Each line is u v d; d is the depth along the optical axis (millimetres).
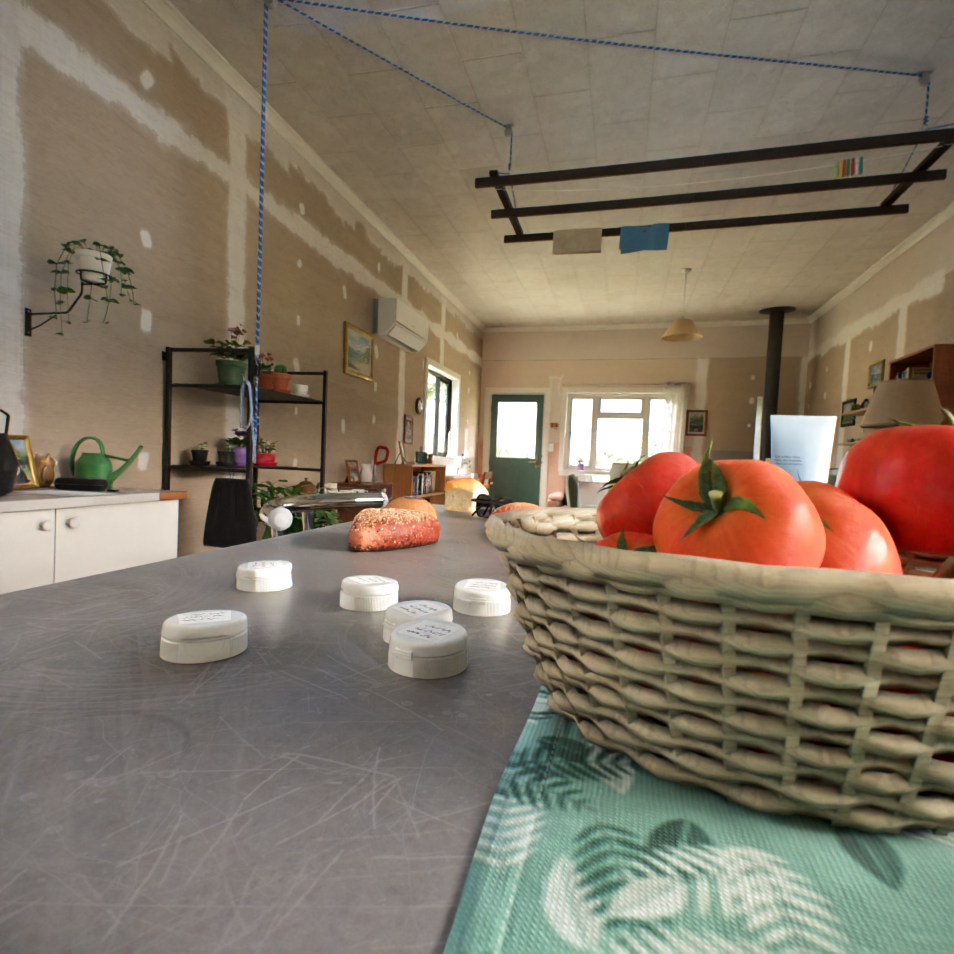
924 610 152
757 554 172
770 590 159
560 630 213
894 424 3383
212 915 141
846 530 199
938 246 4474
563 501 8082
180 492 2183
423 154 3740
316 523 2953
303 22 2686
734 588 164
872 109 3182
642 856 166
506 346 8383
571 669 213
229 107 3082
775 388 7022
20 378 2098
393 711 250
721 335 7668
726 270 5702
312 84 3114
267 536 2652
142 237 2574
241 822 174
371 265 4764
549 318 7747
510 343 8368
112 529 1937
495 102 3186
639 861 164
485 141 3562
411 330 5109
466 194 4258
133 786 191
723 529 177
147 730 228
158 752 212
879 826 175
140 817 176
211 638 301
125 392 2514
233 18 2689
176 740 221
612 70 2911
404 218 4725
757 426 7278
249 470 2597
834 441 6332
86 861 157
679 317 7499
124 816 176
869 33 2645
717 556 176
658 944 137
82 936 134
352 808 182
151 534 2092
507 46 2771
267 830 171
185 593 437
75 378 2295
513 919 141
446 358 6819
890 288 5232
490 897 148
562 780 201
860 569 194
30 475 2024
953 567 232
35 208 2130
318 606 413
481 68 2926
